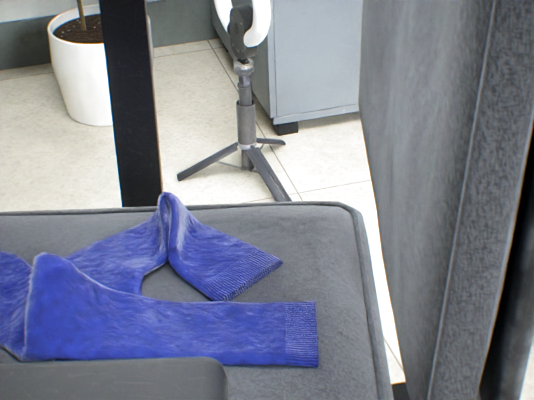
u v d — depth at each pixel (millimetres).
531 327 632
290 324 906
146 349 871
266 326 905
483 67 543
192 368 557
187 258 977
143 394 543
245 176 2017
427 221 626
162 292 951
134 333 886
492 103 544
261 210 1065
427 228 626
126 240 1012
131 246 1002
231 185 1994
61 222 1061
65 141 2141
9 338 904
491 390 663
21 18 2364
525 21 522
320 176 2009
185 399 539
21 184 2018
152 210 1088
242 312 920
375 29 858
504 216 577
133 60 1062
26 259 1006
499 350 648
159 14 2437
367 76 906
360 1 2029
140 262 972
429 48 646
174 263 967
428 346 638
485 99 545
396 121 739
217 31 2412
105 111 2159
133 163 1118
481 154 559
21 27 2368
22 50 2393
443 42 607
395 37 773
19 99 2289
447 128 587
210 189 1985
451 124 579
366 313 949
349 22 2044
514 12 520
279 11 1996
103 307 905
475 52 548
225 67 2381
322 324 917
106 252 995
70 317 883
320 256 994
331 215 1058
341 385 863
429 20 652
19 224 1057
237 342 888
